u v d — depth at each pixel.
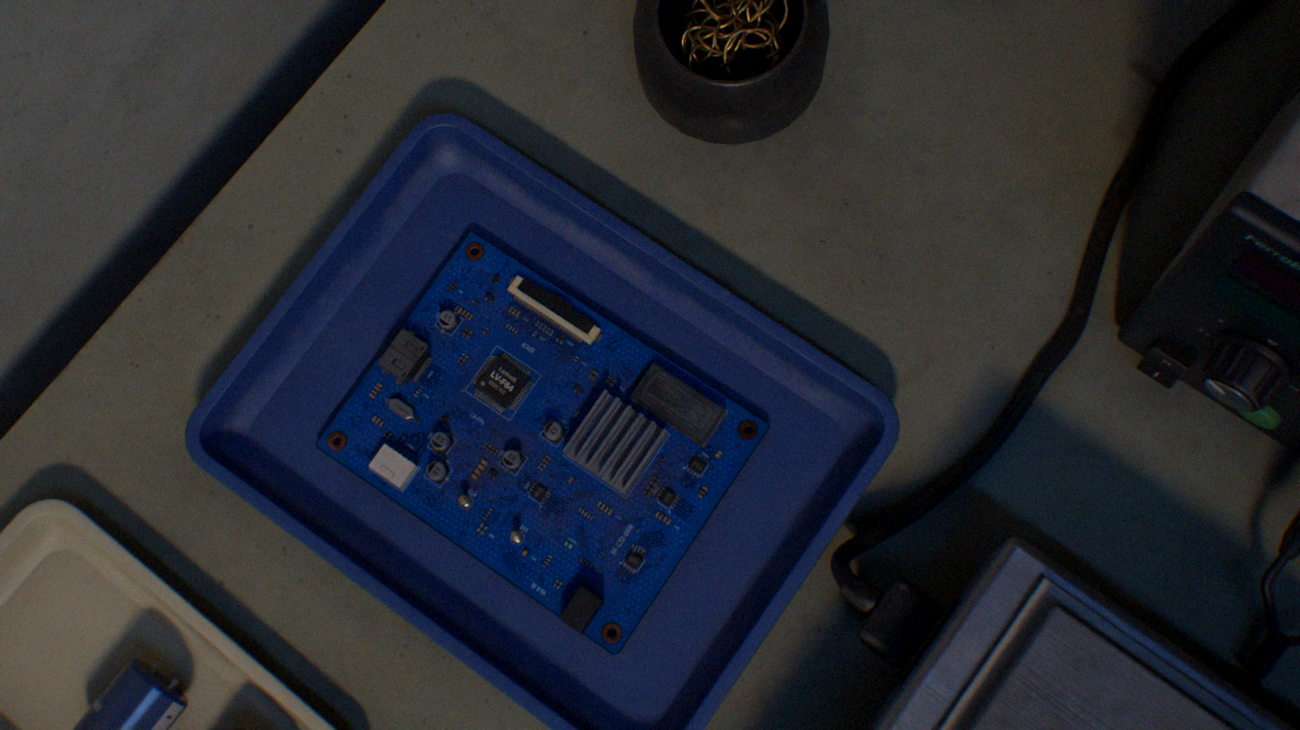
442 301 0.660
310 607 0.640
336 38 0.787
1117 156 0.661
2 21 0.581
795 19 0.682
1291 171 0.493
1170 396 0.636
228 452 0.653
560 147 0.680
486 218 0.673
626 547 0.630
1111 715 0.533
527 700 0.606
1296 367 0.554
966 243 0.657
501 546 0.634
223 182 0.784
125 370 0.670
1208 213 0.613
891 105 0.674
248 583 0.644
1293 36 0.668
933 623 0.584
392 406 0.647
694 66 0.680
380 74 0.694
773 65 0.649
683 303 0.655
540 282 0.659
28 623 0.645
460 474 0.642
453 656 0.631
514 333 0.655
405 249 0.672
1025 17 0.679
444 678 0.629
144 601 0.643
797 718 0.616
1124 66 0.670
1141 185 0.657
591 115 0.683
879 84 0.676
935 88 0.674
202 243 0.681
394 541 0.642
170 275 0.679
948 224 0.659
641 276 0.660
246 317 0.672
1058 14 0.678
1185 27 0.673
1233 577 0.617
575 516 0.635
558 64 0.689
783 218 0.665
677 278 0.646
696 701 0.613
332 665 0.634
